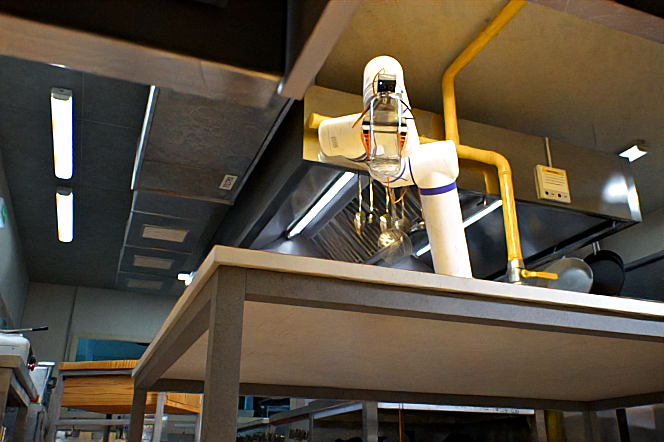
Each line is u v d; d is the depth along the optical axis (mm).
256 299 911
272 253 908
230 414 813
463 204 3852
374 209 4571
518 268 3427
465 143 3774
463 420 3627
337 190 4617
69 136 4538
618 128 4560
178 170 4034
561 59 3799
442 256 2178
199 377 1958
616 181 4160
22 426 2712
